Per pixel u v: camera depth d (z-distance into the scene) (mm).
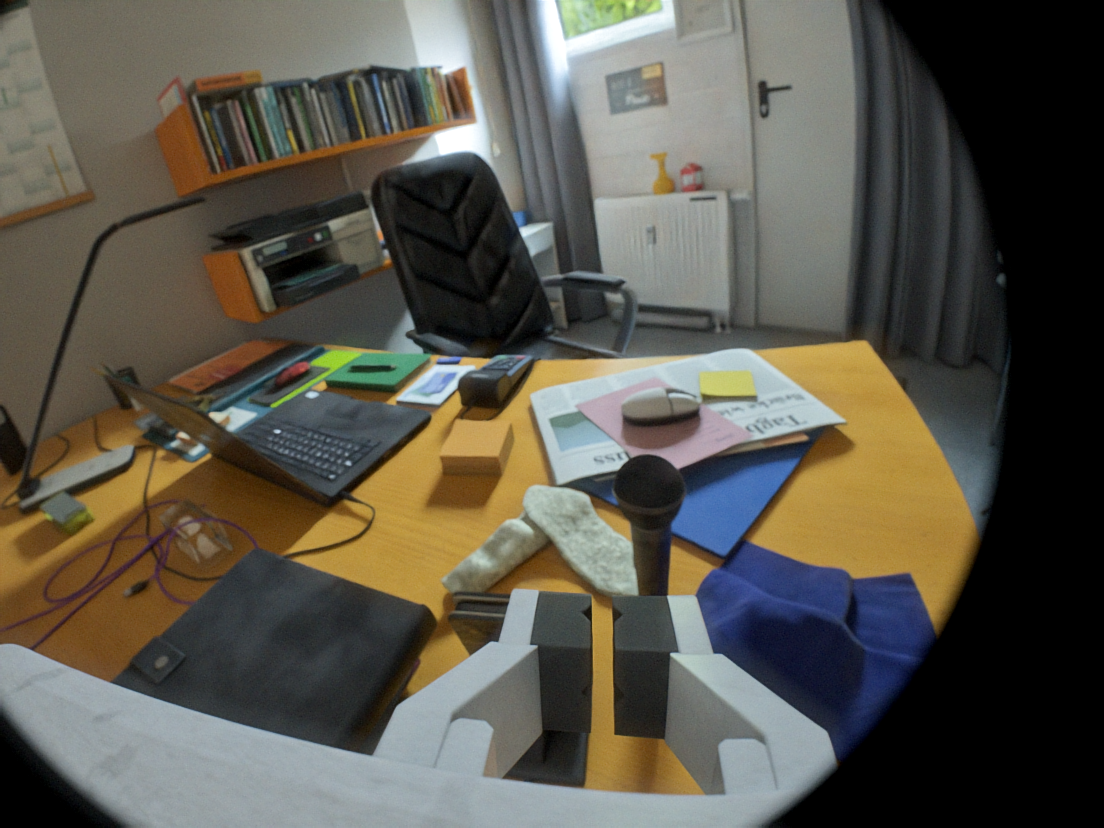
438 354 1344
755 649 354
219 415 1062
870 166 1741
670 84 2247
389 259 1698
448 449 718
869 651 337
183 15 1351
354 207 1530
